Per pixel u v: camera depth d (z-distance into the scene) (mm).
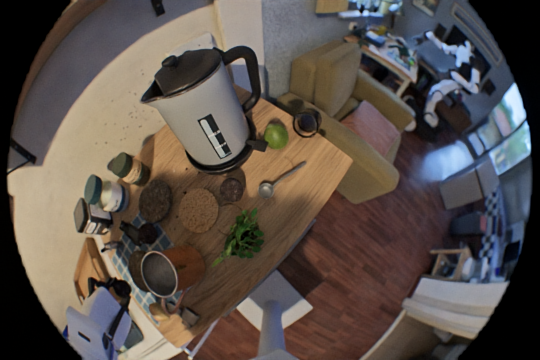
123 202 293
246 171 343
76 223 179
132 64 212
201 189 324
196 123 204
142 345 166
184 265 206
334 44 687
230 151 295
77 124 160
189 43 274
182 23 230
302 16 481
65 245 175
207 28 293
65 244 176
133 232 284
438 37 690
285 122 388
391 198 1155
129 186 334
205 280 261
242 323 837
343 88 710
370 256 996
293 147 362
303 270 993
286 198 321
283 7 382
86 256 248
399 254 972
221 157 295
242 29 356
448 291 399
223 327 815
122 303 158
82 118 167
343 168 343
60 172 146
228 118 237
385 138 779
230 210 314
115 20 93
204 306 239
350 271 967
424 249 949
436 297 477
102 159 276
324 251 1037
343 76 617
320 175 337
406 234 1028
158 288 176
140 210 295
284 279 963
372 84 852
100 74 154
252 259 279
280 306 885
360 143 664
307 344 743
